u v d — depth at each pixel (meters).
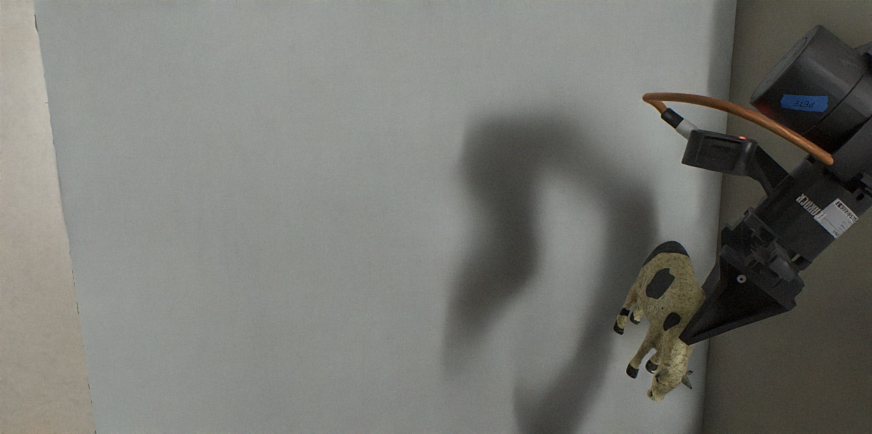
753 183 0.916
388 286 0.752
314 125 0.679
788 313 0.901
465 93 0.748
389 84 0.706
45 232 0.454
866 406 0.834
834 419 0.869
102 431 0.644
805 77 0.482
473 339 0.817
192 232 0.646
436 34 0.719
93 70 0.583
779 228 0.524
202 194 0.643
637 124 0.867
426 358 0.793
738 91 0.916
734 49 0.913
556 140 0.815
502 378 0.849
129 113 0.602
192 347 0.667
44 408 0.475
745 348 0.961
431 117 0.735
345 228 0.715
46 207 0.452
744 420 0.978
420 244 0.759
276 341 0.705
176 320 0.655
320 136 0.684
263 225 0.675
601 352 0.917
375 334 0.756
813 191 0.509
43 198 0.450
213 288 0.665
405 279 0.760
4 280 0.449
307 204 0.692
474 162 0.770
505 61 0.763
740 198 0.935
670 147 0.901
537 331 0.860
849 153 0.482
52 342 0.469
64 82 0.575
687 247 0.952
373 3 0.682
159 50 0.603
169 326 0.653
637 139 0.872
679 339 0.569
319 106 0.677
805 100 0.488
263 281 0.687
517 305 0.837
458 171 0.763
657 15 0.847
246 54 0.637
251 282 0.681
